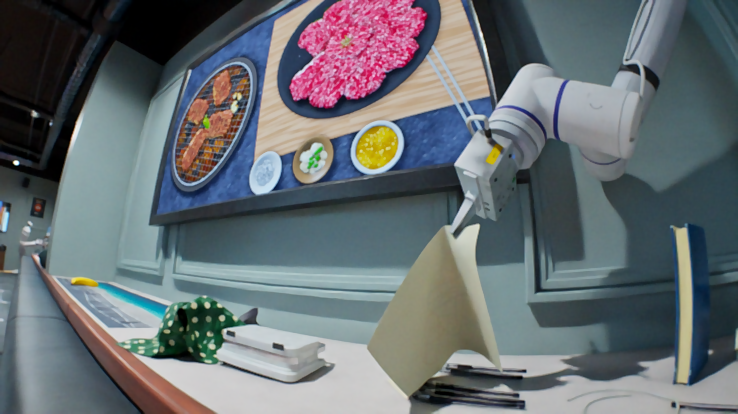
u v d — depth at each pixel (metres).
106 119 1.664
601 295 0.441
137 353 0.404
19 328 0.412
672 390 0.203
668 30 0.299
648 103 0.354
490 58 0.592
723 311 0.298
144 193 1.591
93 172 1.587
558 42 0.590
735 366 0.173
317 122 0.833
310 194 0.765
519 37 0.647
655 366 0.290
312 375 0.439
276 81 0.986
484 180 0.360
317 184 0.769
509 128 0.386
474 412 0.289
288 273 0.857
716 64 0.348
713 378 0.179
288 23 1.056
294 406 0.313
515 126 0.384
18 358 0.288
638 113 0.270
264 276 0.896
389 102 0.724
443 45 0.679
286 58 0.993
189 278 1.082
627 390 0.248
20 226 4.214
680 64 0.409
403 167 0.667
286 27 1.054
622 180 0.475
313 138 0.827
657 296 0.394
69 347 0.427
